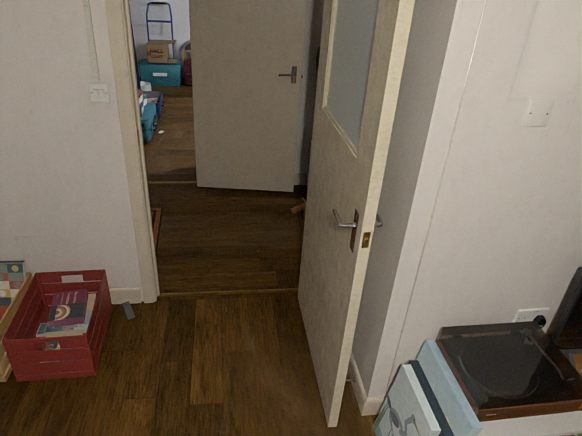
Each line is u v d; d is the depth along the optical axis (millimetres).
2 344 2037
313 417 2015
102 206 2269
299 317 2577
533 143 1437
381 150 1305
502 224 1592
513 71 1302
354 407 2074
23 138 2040
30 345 1974
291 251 3152
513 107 1362
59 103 1983
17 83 1915
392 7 1146
